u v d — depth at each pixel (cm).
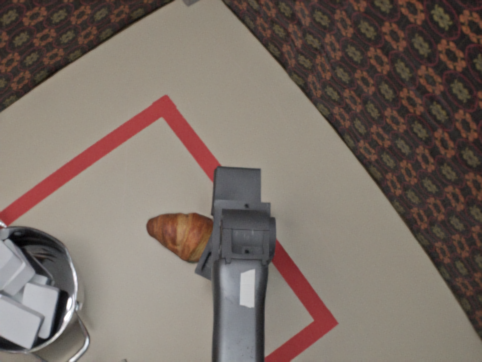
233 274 57.9
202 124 93.3
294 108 93.7
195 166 92.1
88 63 95.7
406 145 75.5
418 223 87.0
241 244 60.0
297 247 89.7
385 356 86.5
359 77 75.2
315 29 76.2
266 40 93.8
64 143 93.1
